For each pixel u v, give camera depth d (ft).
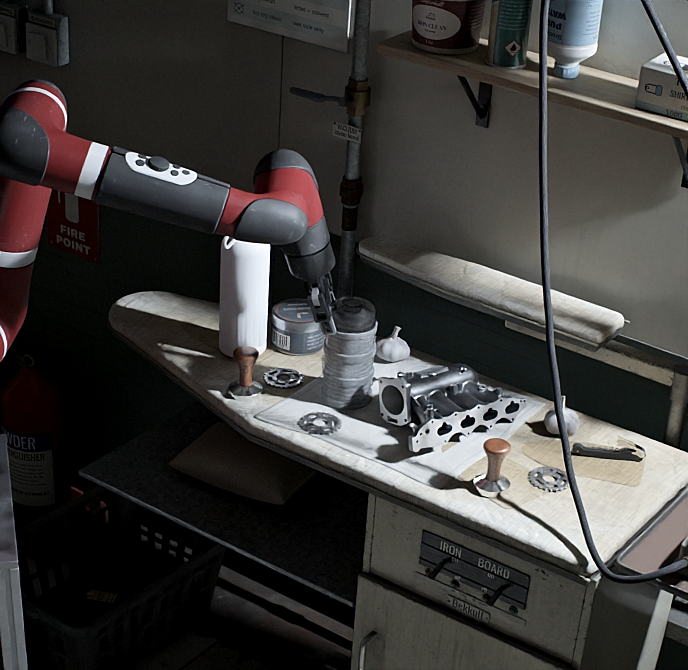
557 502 8.290
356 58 9.289
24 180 7.640
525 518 8.149
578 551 7.920
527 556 8.045
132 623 11.519
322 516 9.722
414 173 9.661
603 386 9.497
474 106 9.047
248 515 9.690
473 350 9.972
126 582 12.086
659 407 9.320
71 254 11.862
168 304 9.967
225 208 7.720
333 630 11.741
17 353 11.893
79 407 12.587
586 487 8.424
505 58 8.473
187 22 10.222
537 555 7.984
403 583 8.784
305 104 9.934
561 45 8.264
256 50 9.982
